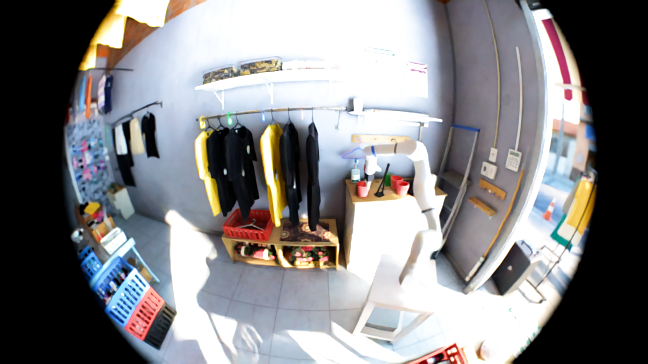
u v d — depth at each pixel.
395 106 1.370
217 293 0.986
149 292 0.444
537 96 0.400
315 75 1.100
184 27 0.919
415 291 0.546
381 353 0.592
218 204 1.139
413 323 0.507
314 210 1.082
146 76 1.021
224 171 1.102
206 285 1.027
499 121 0.817
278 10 1.023
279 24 1.079
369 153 0.954
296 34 1.127
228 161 0.932
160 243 1.300
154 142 1.215
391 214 1.212
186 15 0.858
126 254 0.809
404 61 1.231
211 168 0.944
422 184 0.606
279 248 1.413
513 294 0.552
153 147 1.229
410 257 0.564
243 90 1.263
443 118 1.412
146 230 1.397
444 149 1.522
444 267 1.270
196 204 1.617
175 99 1.202
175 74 1.107
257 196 1.423
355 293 1.167
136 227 1.347
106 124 1.019
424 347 0.545
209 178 1.052
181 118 1.280
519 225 0.602
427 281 0.584
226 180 1.131
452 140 1.469
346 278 1.339
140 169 1.416
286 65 0.999
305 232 1.464
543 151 0.423
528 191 0.516
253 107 1.321
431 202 0.564
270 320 0.865
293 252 1.416
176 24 0.871
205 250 1.466
